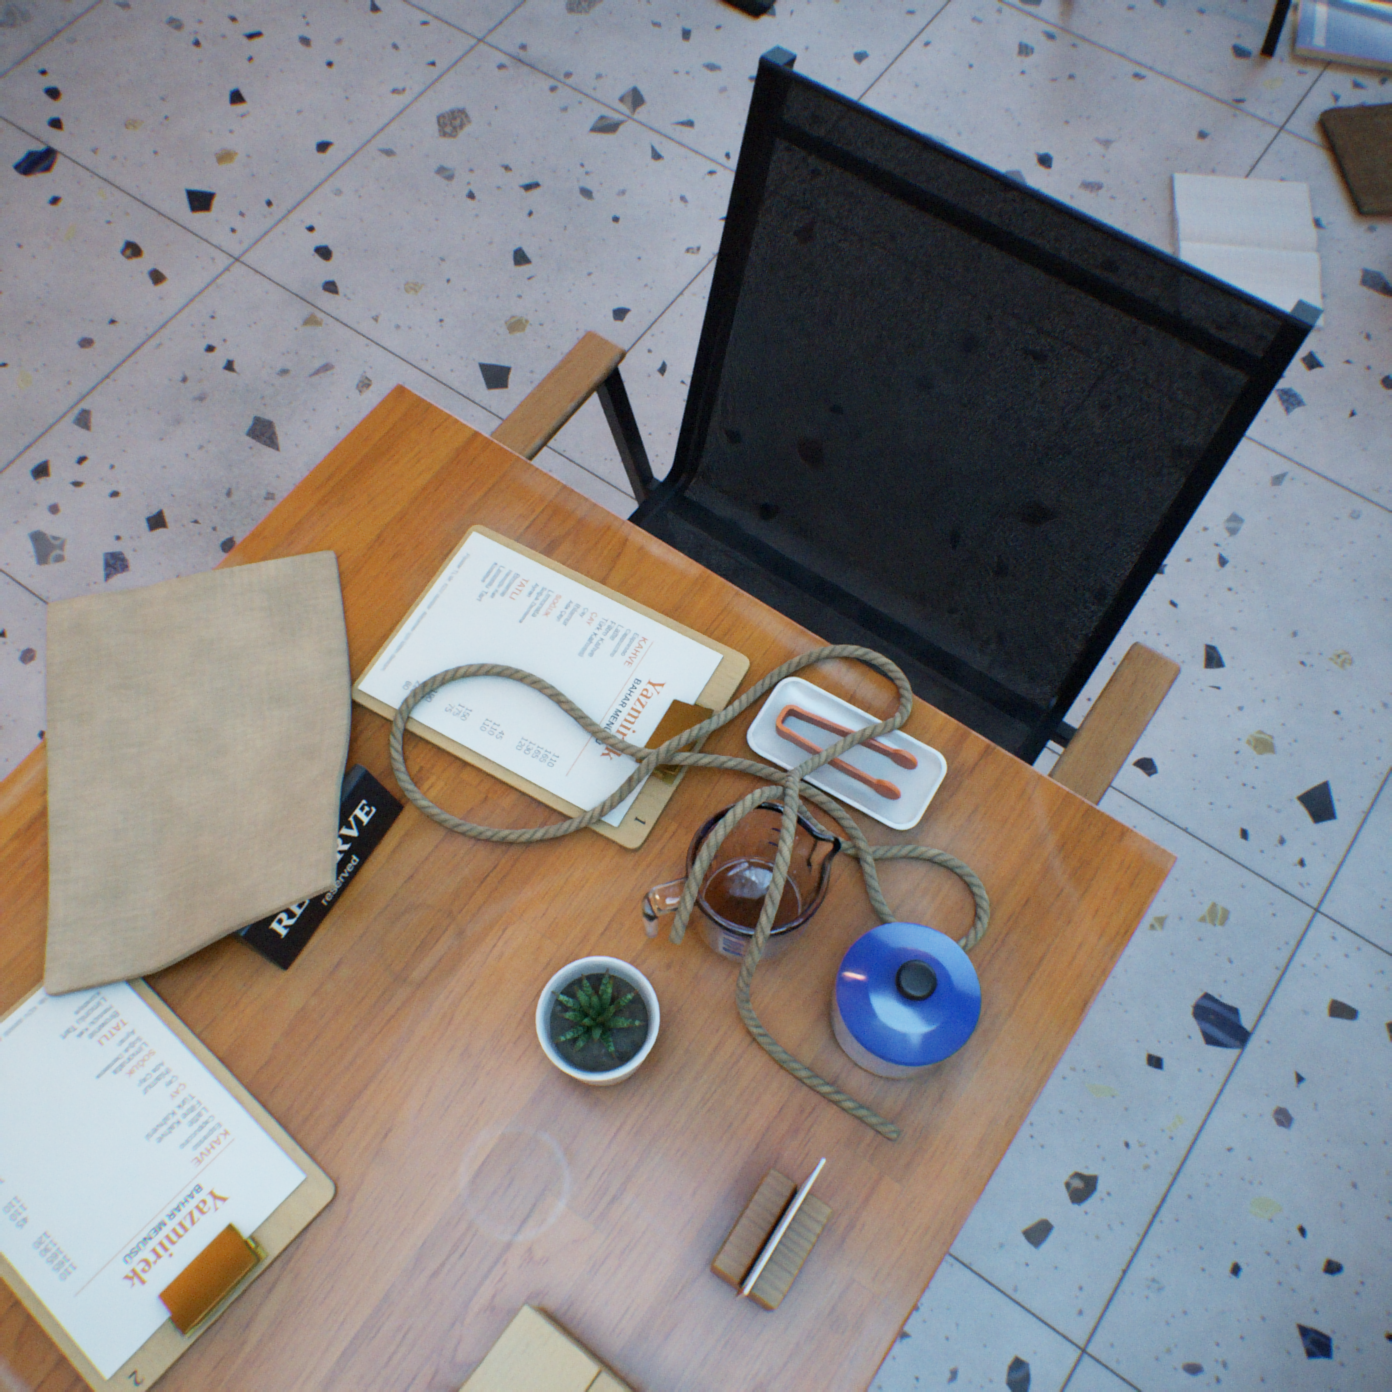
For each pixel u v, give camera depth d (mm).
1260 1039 1580
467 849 894
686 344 2013
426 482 1017
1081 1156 1524
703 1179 806
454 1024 845
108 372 1991
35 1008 842
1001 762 920
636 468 1391
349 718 913
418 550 991
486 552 982
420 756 922
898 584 1333
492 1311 776
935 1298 1462
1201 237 2086
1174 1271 1474
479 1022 846
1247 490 1904
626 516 1885
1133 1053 1573
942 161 1032
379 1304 777
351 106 2222
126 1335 764
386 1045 840
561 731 922
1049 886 883
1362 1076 1562
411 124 2204
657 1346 768
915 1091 828
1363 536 1871
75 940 857
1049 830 899
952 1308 1458
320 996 852
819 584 1356
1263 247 2084
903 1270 785
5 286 2060
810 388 1243
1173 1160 1522
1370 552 1860
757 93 1085
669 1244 791
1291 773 1722
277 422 1953
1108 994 1602
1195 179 2142
